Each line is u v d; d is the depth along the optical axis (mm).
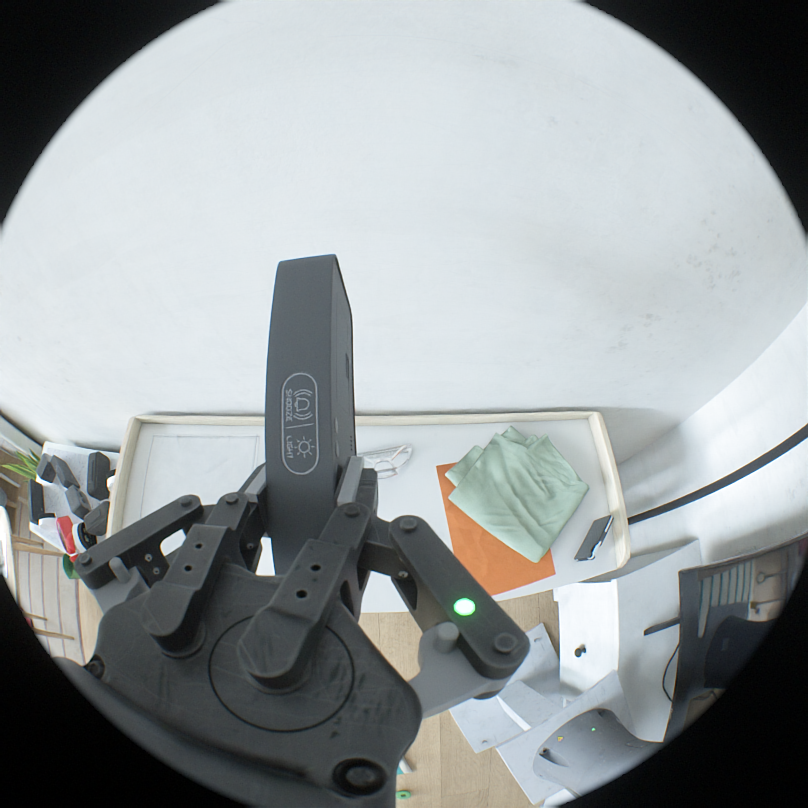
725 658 203
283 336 124
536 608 896
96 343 325
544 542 436
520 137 172
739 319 316
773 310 269
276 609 53
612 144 157
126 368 391
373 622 870
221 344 374
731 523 466
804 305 217
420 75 131
